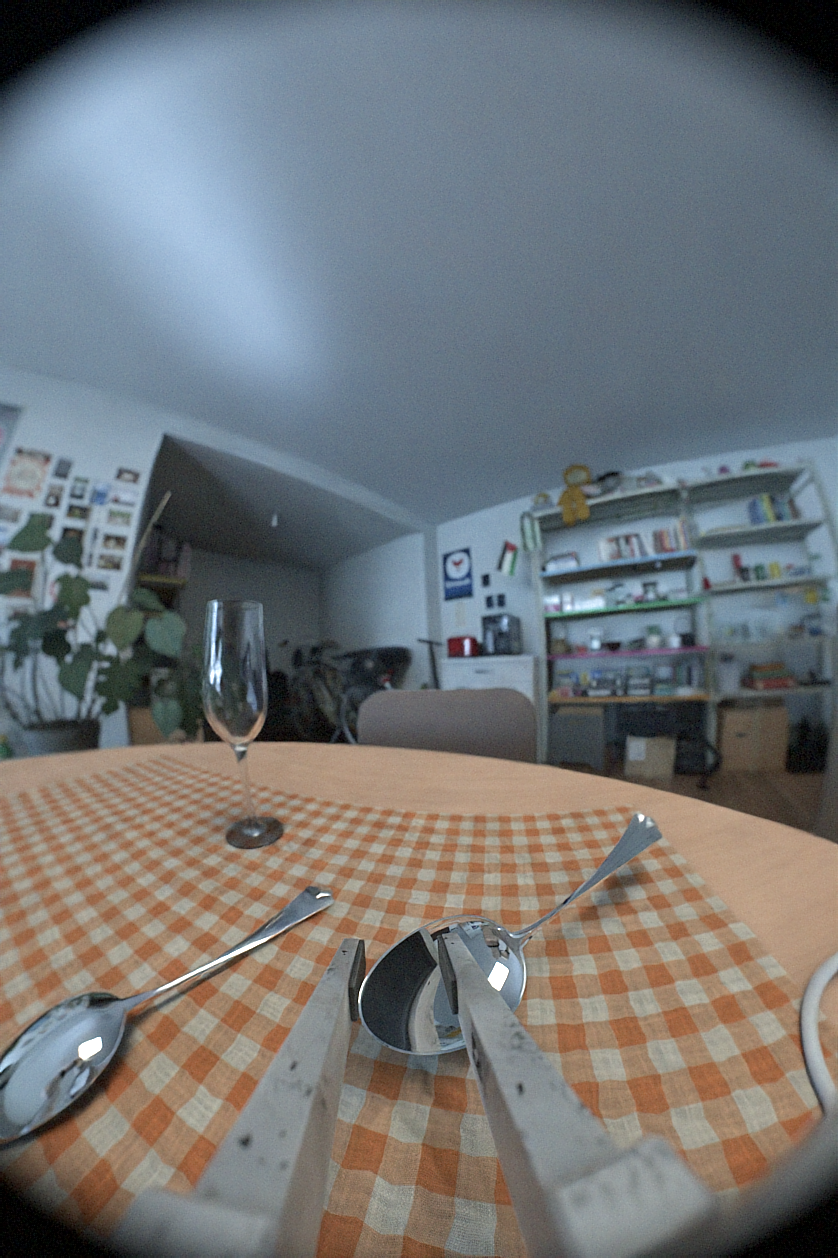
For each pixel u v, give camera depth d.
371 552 3.781
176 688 0.895
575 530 2.448
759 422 1.077
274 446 1.754
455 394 1.447
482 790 0.315
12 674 0.594
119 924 0.076
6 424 0.453
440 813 0.267
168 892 0.115
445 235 0.541
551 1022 0.058
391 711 0.640
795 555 1.225
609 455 1.907
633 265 0.524
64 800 0.165
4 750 0.448
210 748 0.438
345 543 3.509
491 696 0.612
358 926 0.122
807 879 0.066
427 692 0.657
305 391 1.314
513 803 0.275
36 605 0.543
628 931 0.094
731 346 0.693
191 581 2.965
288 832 0.220
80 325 0.446
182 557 1.939
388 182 0.345
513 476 2.372
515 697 0.593
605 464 2.038
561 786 0.298
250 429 1.525
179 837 0.177
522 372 1.241
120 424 0.934
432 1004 0.058
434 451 2.033
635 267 0.529
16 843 0.086
